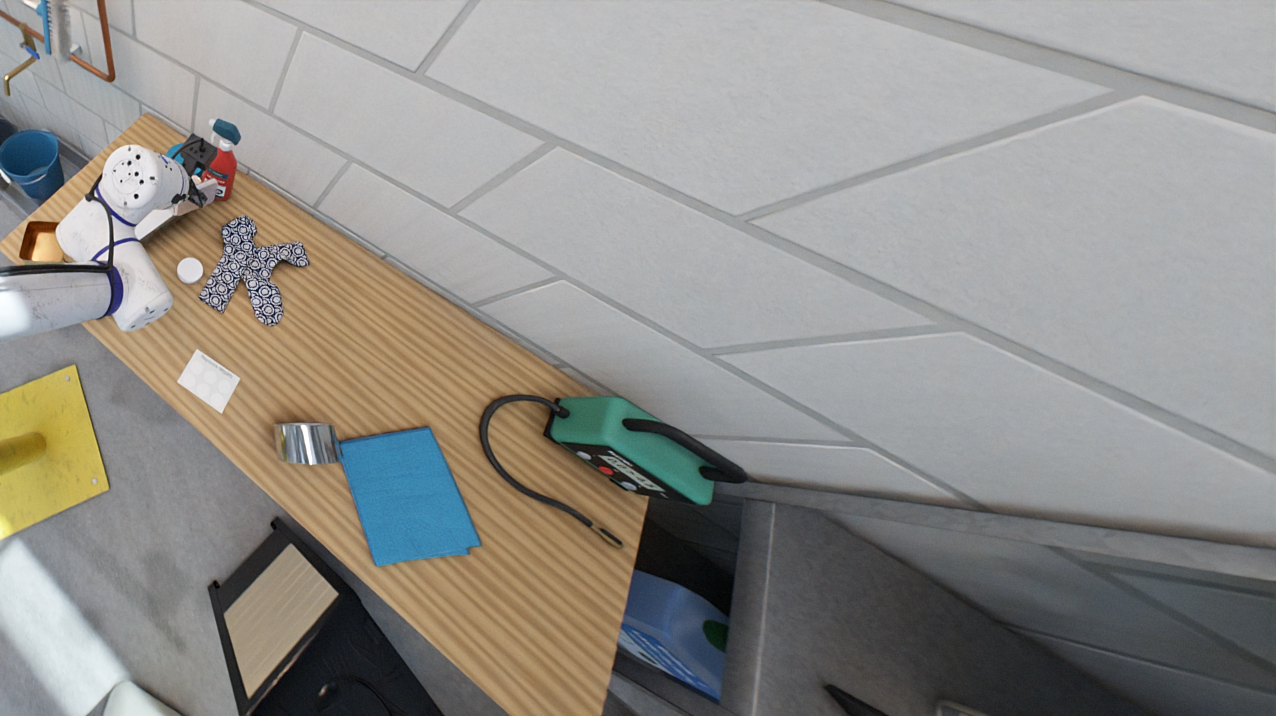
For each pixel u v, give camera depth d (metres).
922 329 0.441
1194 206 0.297
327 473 0.746
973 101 0.325
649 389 0.736
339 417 0.790
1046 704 0.558
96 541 1.417
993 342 0.414
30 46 1.310
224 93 0.926
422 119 0.651
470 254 0.786
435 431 0.775
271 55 0.759
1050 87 0.301
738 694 0.580
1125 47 0.274
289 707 0.808
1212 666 0.485
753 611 0.617
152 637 1.296
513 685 0.611
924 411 0.491
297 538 1.211
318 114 0.786
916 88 0.338
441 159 0.680
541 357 0.862
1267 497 0.369
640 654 0.820
